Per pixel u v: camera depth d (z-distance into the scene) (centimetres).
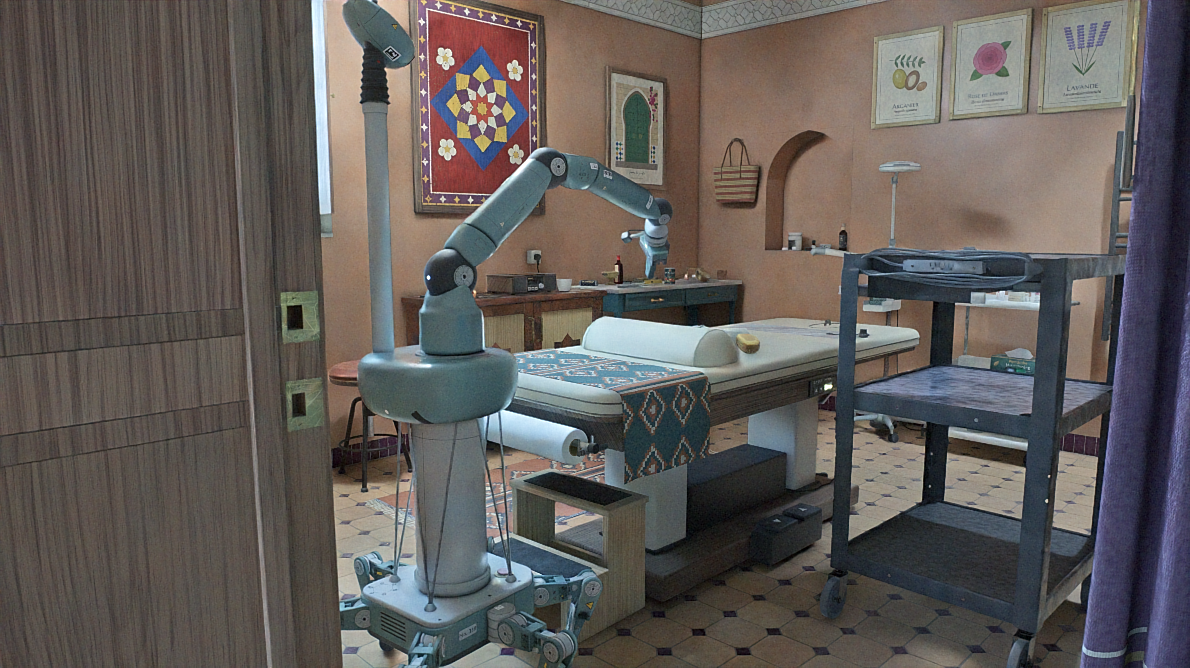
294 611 86.6
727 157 534.2
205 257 76.6
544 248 458.3
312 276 84.6
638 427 203.8
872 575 221.3
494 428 219.0
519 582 190.1
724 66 528.7
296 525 85.9
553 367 234.9
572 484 242.3
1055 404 182.4
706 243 553.7
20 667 68.5
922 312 449.6
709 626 225.5
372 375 174.3
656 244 227.5
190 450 77.3
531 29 434.9
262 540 82.2
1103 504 121.7
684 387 216.2
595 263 488.7
